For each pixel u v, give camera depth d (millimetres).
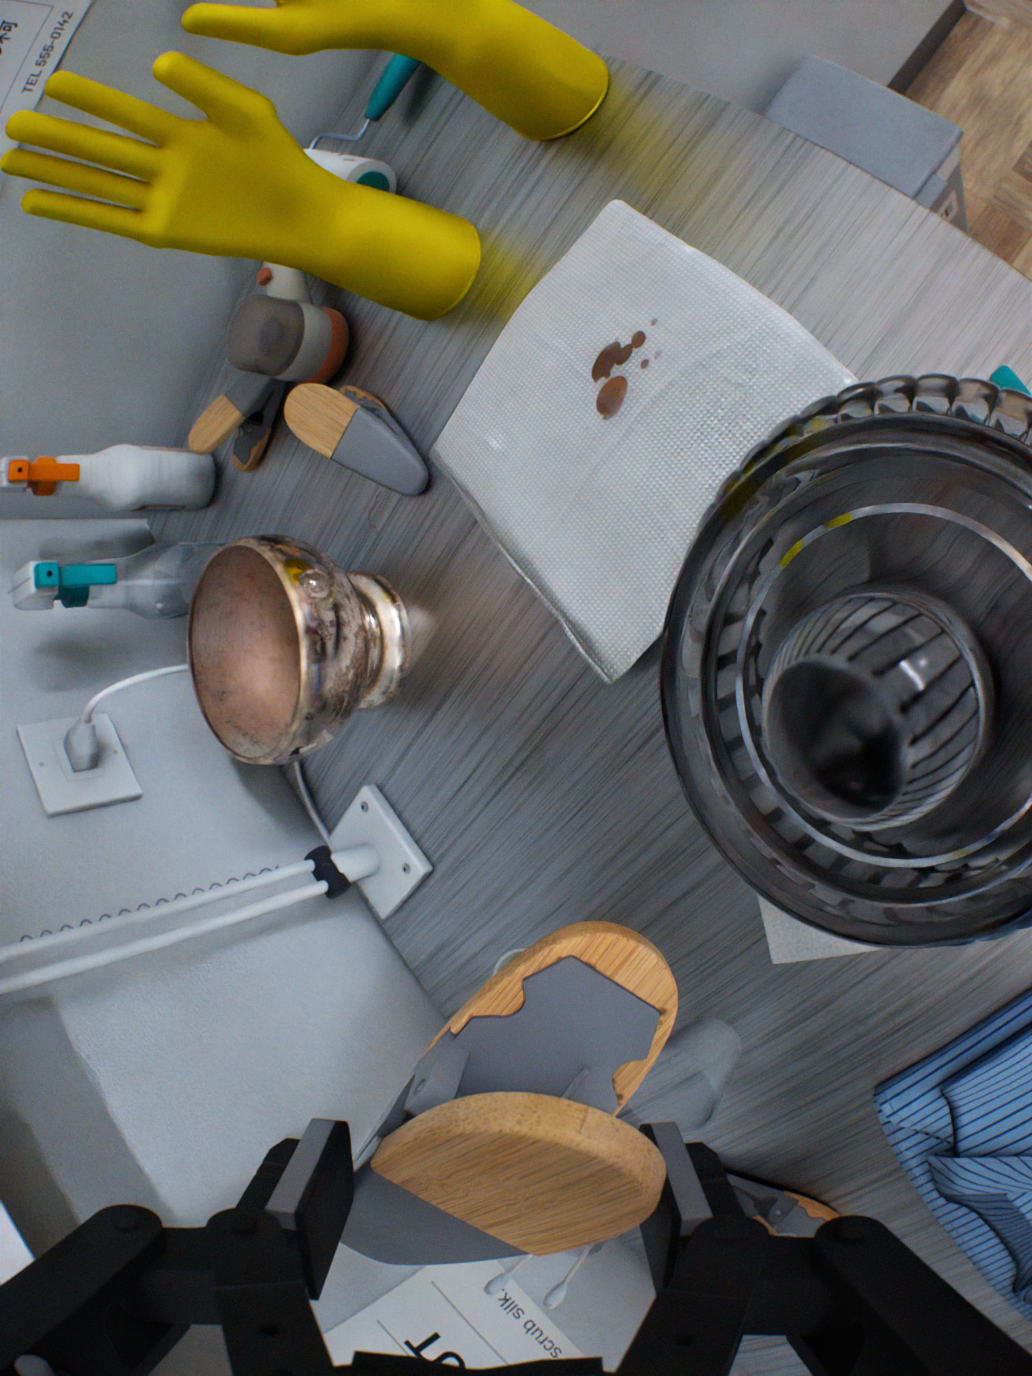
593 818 441
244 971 492
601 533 397
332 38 277
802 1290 77
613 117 374
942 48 792
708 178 345
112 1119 360
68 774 509
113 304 568
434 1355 332
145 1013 426
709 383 347
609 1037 146
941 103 837
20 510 663
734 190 338
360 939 568
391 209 395
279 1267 81
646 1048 146
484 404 436
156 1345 73
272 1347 59
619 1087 147
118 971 436
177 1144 372
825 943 344
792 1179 367
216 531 670
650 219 372
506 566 463
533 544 426
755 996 382
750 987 383
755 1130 383
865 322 309
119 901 474
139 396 665
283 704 546
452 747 506
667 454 368
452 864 517
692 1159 119
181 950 475
